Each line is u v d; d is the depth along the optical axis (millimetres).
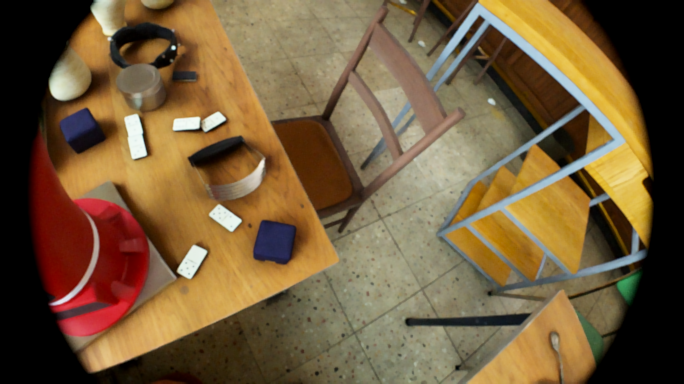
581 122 1823
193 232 426
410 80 659
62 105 441
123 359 324
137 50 543
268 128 551
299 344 1047
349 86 1752
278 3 1946
